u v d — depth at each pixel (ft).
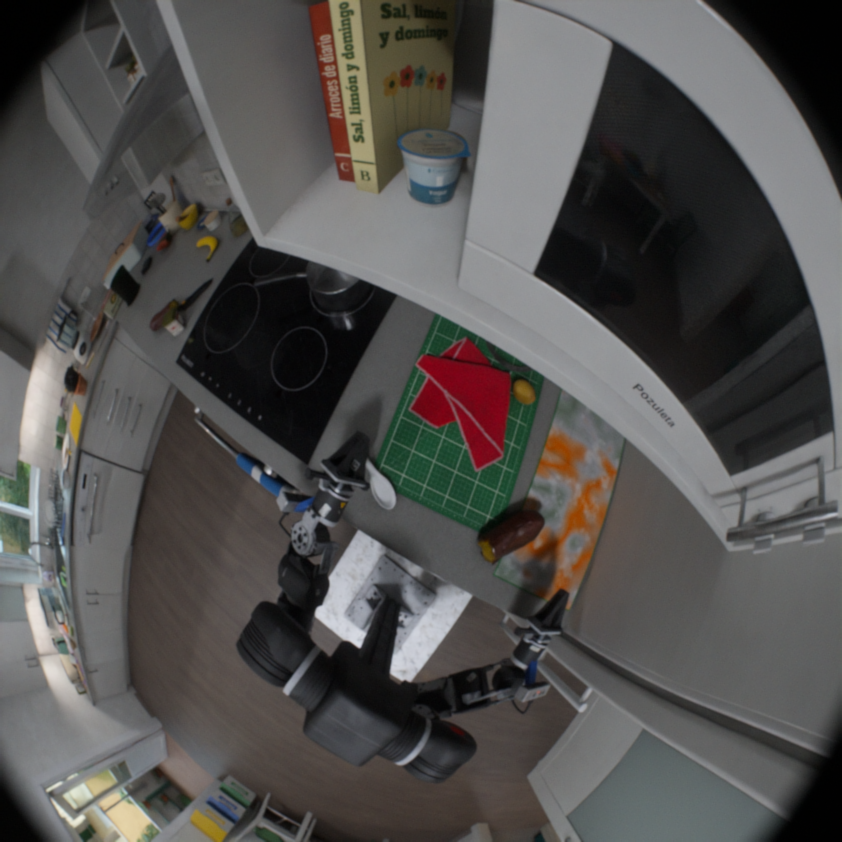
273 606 1.294
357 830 3.443
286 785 3.855
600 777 1.947
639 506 1.771
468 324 0.770
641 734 1.949
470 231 0.515
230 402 2.421
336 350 2.474
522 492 2.273
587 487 2.260
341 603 3.460
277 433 2.363
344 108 0.505
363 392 2.427
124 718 2.197
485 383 2.326
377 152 0.671
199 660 4.562
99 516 3.406
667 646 0.821
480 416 2.302
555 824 1.615
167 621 4.696
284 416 2.386
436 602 3.450
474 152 0.887
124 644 4.173
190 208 2.838
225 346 2.524
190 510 5.194
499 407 2.312
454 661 4.681
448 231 0.790
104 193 0.245
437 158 0.600
